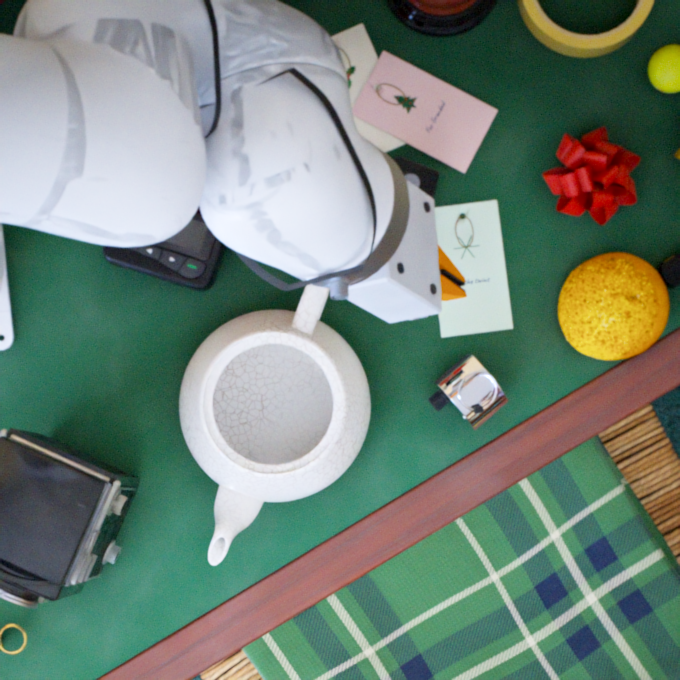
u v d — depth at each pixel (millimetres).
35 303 1163
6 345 1161
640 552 1317
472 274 1143
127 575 1171
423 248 896
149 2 713
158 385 1162
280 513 1162
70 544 1027
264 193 751
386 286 859
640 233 1135
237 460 1083
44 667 1179
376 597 1345
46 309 1163
